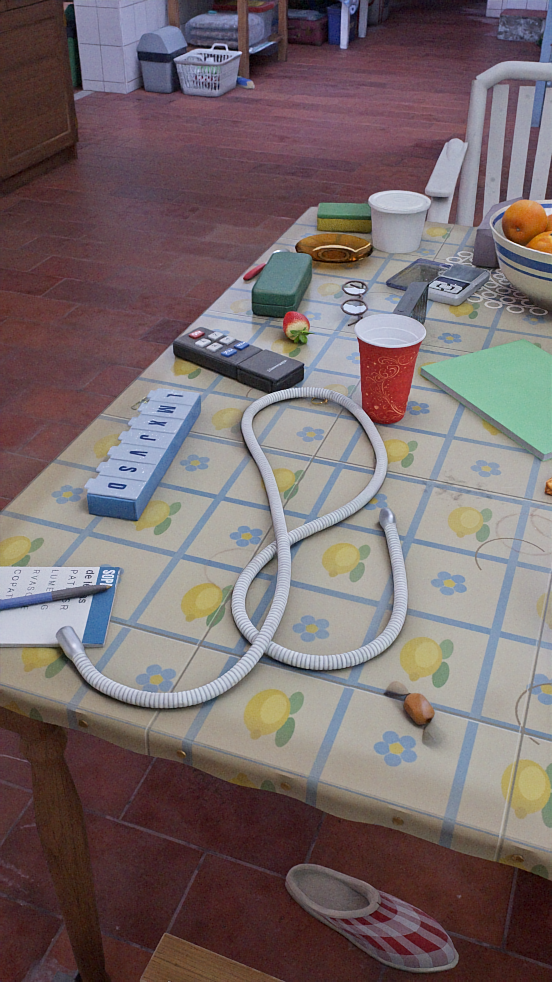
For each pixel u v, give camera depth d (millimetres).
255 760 687
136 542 897
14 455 2380
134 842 1472
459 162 2225
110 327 2994
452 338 1260
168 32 5535
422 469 1001
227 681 733
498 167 2400
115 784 1562
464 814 650
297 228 1605
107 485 928
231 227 3751
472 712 725
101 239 3635
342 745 699
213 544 895
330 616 813
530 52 6744
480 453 1027
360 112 5289
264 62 6418
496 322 1301
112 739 729
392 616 799
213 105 5410
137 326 3001
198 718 719
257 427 1070
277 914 1376
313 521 904
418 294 1229
